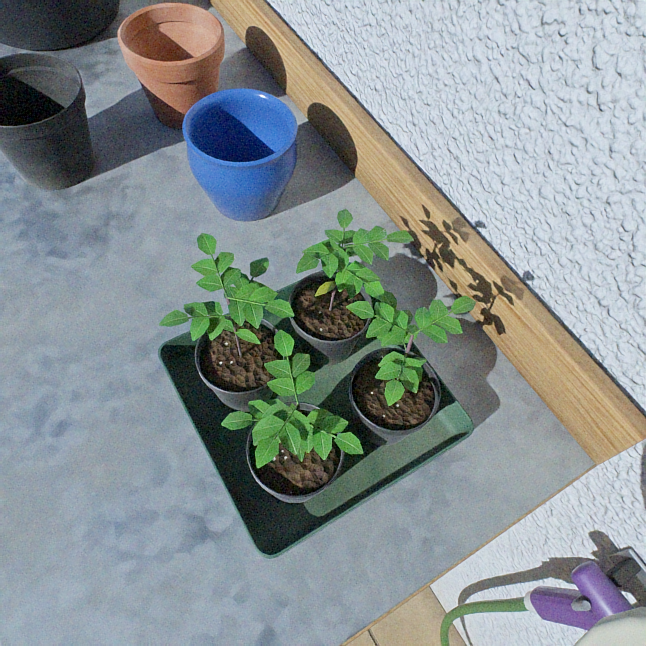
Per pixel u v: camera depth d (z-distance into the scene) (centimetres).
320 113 63.7
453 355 52.0
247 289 35.4
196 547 42.2
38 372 48.6
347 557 42.5
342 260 38.5
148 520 43.0
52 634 38.7
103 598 40.1
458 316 54.3
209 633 39.3
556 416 49.2
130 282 54.0
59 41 69.8
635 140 34.3
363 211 60.5
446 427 47.8
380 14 50.5
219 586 40.9
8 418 46.4
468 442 47.8
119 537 42.2
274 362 34.2
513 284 47.8
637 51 31.8
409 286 55.8
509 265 49.9
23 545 41.5
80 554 41.4
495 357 52.2
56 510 42.9
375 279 40.2
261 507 43.6
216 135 57.6
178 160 62.8
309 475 39.1
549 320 46.2
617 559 53.5
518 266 48.9
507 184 45.6
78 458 45.1
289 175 54.0
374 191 60.5
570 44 35.3
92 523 42.6
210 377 42.6
